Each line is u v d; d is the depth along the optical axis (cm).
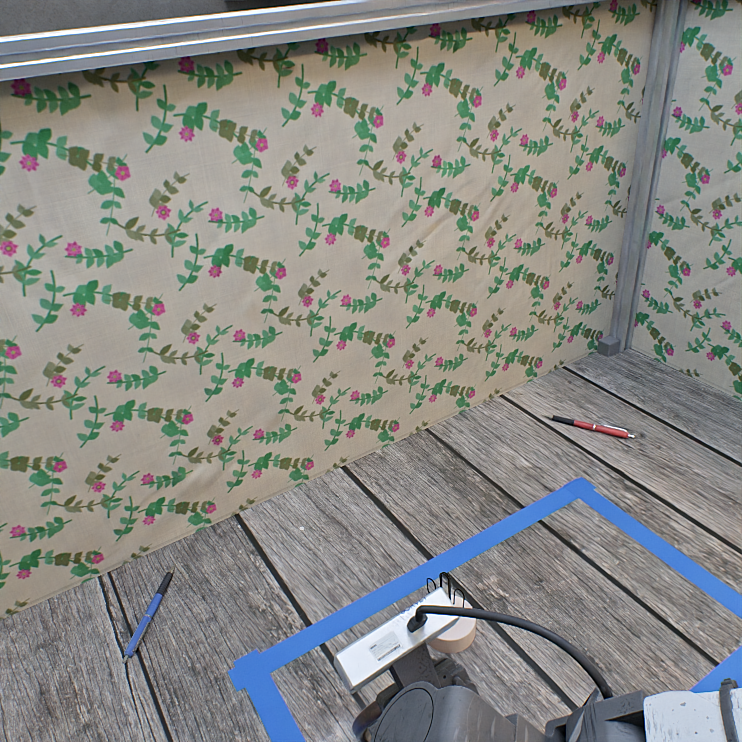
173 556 85.6
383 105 77.0
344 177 78.3
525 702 65.8
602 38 90.5
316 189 77.0
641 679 67.0
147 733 65.7
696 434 99.3
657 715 32.9
